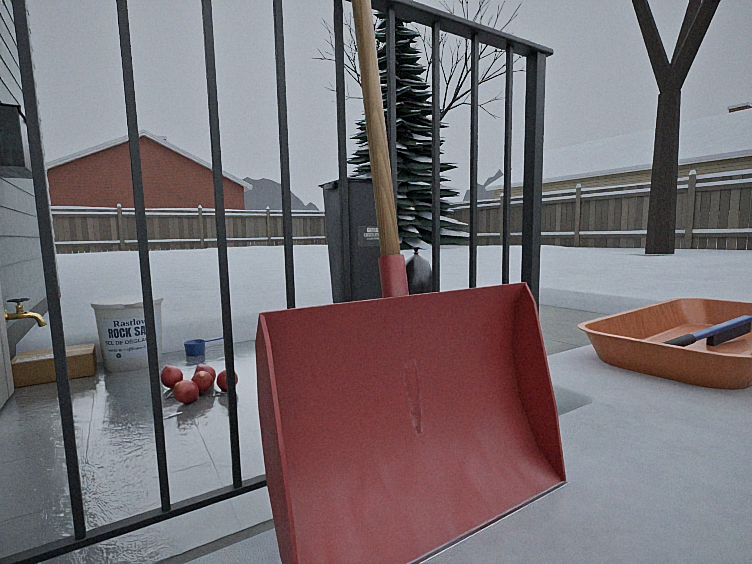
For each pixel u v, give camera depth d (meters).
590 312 2.659
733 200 7.762
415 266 2.554
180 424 1.170
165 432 1.124
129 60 0.546
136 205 0.565
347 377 0.575
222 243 0.629
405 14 0.771
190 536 0.729
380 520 0.548
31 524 0.768
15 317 1.566
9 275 1.667
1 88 1.835
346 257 0.743
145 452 1.020
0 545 0.717
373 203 2.270
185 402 1.294
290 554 0.449
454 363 0.680
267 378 0.469
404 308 0.596
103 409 1.284
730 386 1.050
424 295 0.600
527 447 0.711
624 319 1.504
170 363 1.746
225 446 1.042
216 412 1.246
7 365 1.369
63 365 0.539
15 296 1.737
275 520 0.488
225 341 0.645
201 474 0.920
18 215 1.936
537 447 0.720
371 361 0.593
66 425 0.547
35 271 2.193
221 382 1.378
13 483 0.900
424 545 0.542
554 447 0.693
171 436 1.100
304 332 0.527
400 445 0.605
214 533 0.736
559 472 0.688
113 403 1.330
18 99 2.170
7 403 1.347
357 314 0.555
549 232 11.068
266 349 0.464
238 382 1.500
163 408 1.283
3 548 0.710
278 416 0.458
